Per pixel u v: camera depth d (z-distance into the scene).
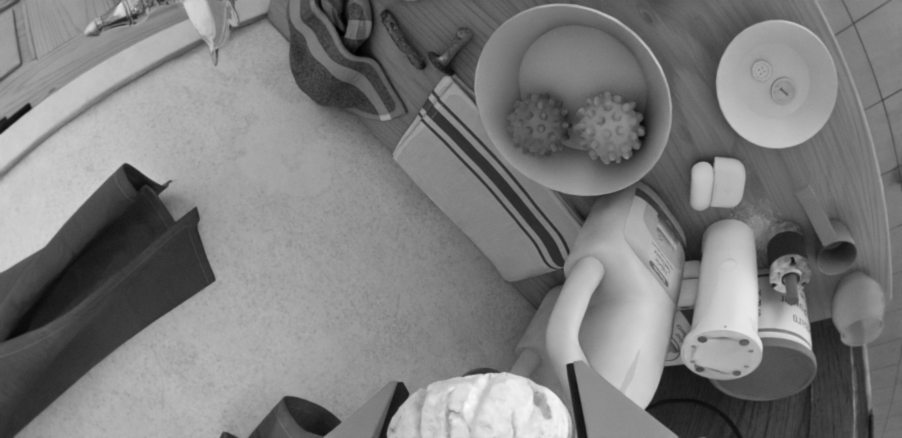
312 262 0.421
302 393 0.353
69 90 0.273
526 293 0.552
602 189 0.291
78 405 0.195
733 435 0.281
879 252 0.158
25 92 0.232
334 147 0.494
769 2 0.148
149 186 0.269
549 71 0.296
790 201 0.215
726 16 0.176
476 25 0.312
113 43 0.337
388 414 0.080
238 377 0.322
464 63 0.350
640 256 0.247
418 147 0.470
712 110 0.227
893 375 0.485
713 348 0.198
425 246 0.514
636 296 0.240
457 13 0.314
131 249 0.257
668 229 0.286
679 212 0.302
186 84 0.396
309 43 0.399
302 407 0.303
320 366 0.378
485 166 0.421
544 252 0.445
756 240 0.257
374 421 0.076
